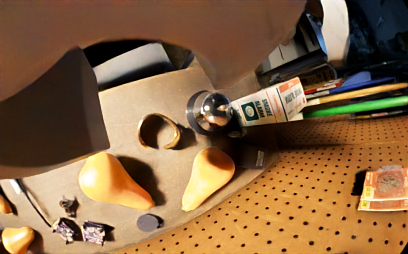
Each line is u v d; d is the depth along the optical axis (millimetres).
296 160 293
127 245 178
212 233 185
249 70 51
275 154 340
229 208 236
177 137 217
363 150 164
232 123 288
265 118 224
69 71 50
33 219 97
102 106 191
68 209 137
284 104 184
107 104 195
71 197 152
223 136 276
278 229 142
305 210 148
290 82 199
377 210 53
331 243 74
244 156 267
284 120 192
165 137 231
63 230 118
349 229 71
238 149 289
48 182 135
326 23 71
